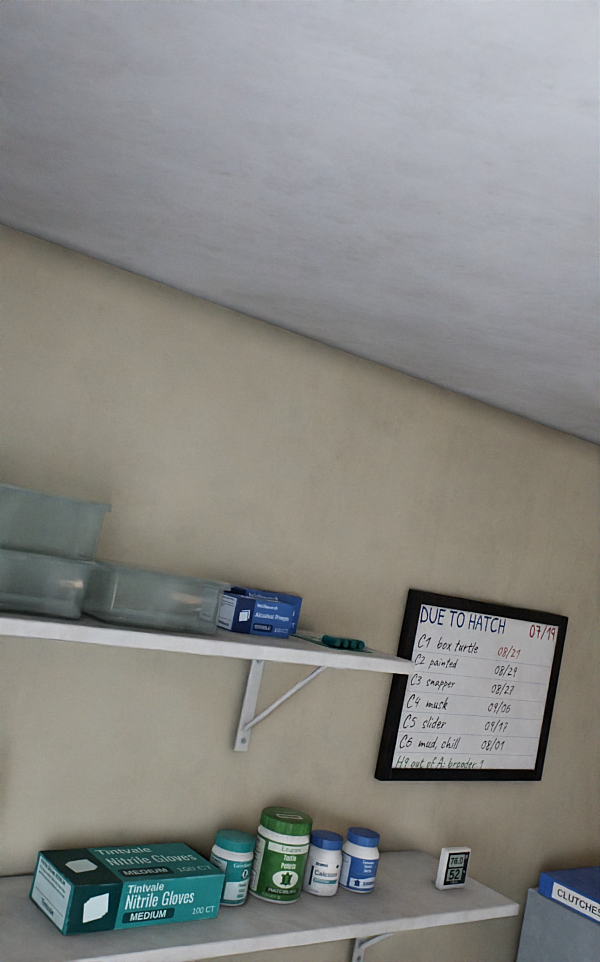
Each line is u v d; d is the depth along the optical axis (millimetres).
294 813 1448
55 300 1305
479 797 1904
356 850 1506
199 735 1487
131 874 1231
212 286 1361
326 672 1640
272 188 938
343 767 1676
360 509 1667
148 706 1428
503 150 759
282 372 1548
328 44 651
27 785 1318
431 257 1051
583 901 1717
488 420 1860
